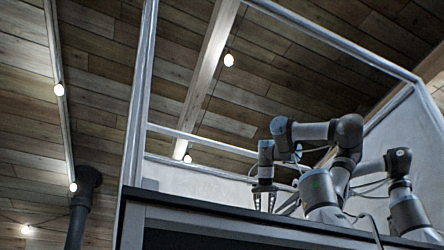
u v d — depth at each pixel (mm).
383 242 649
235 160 3283
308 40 2276
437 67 1489
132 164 470
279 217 542
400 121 1364
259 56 2440
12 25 1487
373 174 1477
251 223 521
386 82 2656
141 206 446
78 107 2574
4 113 1965
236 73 2537
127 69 2389
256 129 3007
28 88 1809
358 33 2201
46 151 2309
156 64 2390
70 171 2568
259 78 2599
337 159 855
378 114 1455
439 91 1579
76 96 2498
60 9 2027
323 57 2423
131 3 2052
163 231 547
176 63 2406
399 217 858
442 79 1512
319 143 3261
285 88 2705
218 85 2596
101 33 2170
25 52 1611
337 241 592
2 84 1776
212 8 2063
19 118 2008
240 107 2791
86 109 2597
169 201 459
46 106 1934
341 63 2474
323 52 2376
